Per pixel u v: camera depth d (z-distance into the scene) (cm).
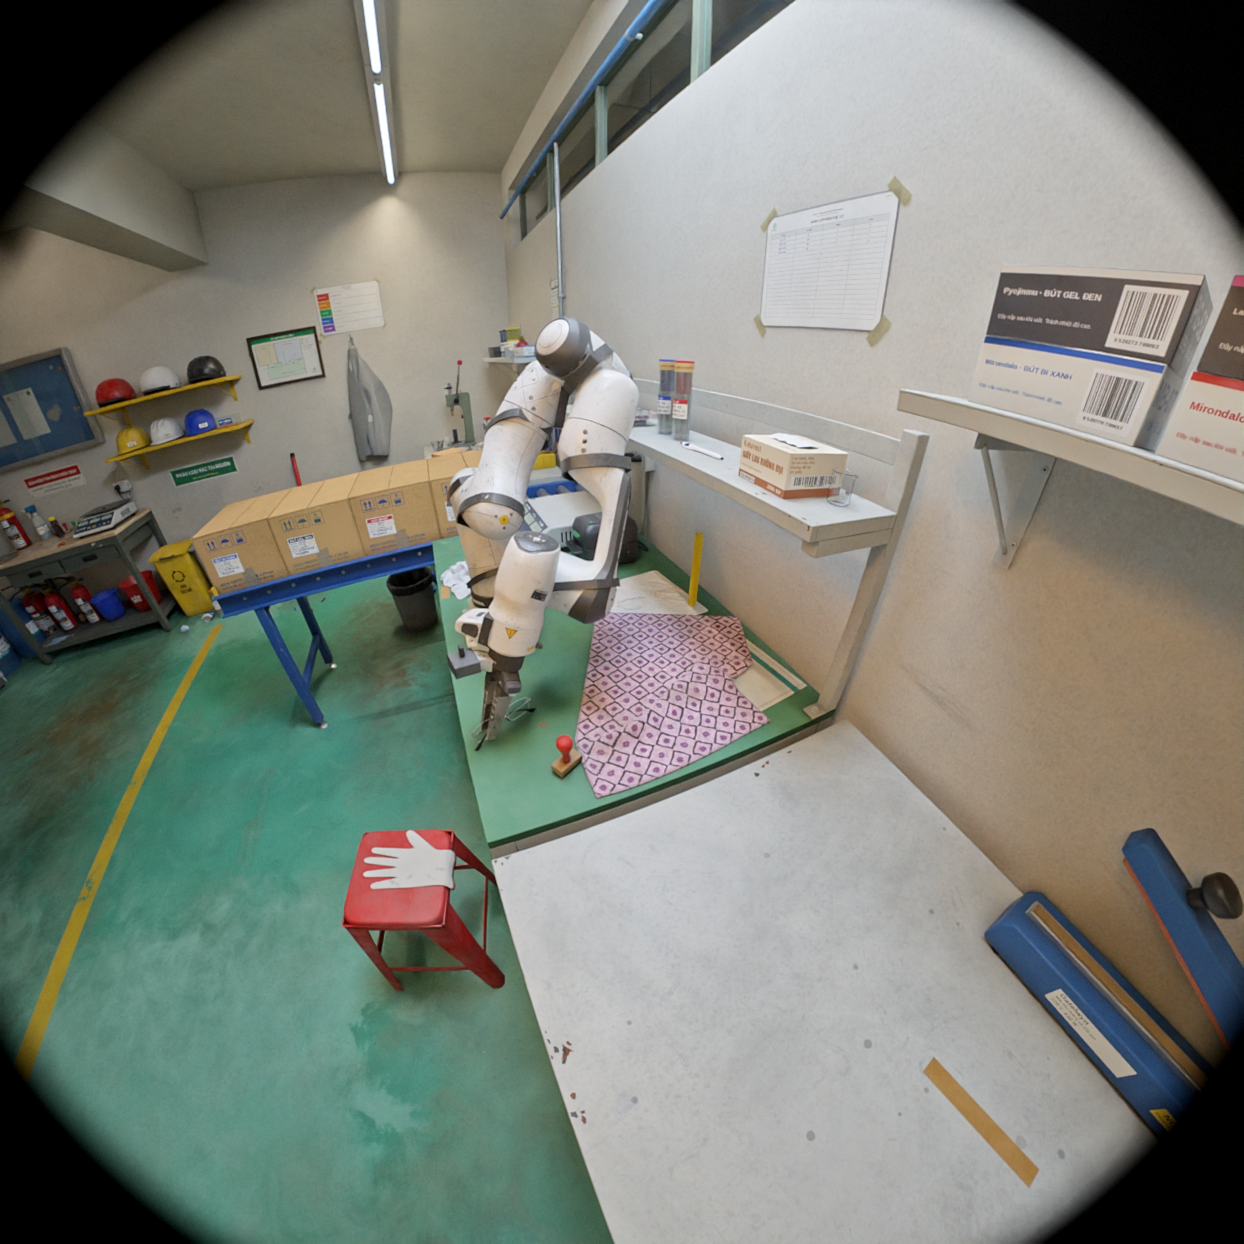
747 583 107.2
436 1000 96.1
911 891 52.0
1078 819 43.1
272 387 230.9
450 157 183.3
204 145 117.5
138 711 175.5
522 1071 83.5
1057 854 46.0
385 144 146.1
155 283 167.2
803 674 95.0
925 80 33.6
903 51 33.7
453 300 249.5
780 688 88.3
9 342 140.6
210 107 96.6
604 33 83.6
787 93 50.4
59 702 175.3
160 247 133.9
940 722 63.5
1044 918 39.2
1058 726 45.1
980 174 34.3
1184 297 17.1
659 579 125.4
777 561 94.7
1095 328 23.0
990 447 34.1
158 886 108.4
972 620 55.2
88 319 158.1
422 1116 73.0
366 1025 88.3
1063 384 26.6
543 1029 40.6
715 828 63.0
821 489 60.9
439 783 156.9
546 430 78.3
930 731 65.6
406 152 169.6
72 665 203.6
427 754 168.0
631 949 48.7
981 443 33.1
